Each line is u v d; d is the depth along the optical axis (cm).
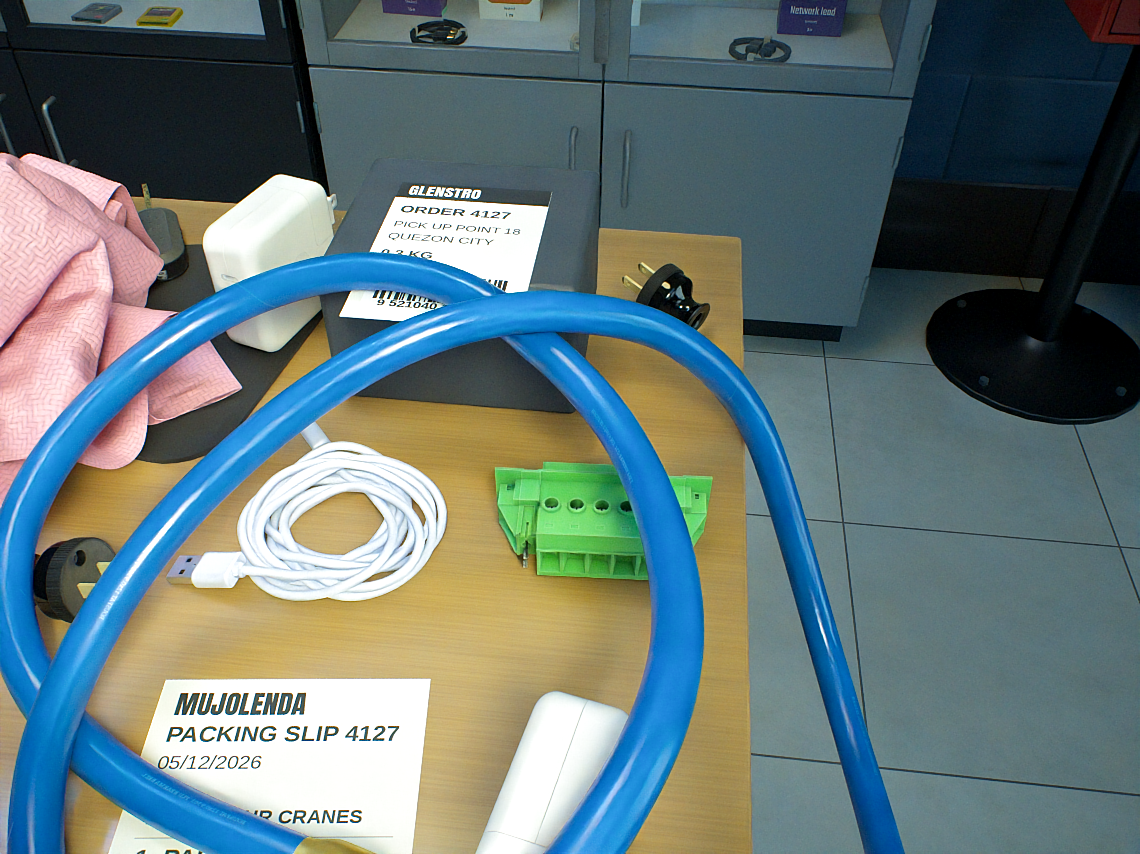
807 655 134.9
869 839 42.4
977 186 188.5
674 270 53.3
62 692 34.0
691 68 147.4
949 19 169.2
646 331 41.6
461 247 46.8
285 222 49.6
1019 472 160.6
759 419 46.9
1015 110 178.2
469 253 46.5
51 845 31.7
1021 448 164.6
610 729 29.3
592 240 50.5
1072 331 183.5
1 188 43.2
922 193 190.7
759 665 133.7
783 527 49.4
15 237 43.0
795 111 150.0
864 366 179.8
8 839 31.8
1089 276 198.6
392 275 42.6
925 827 117.6
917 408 171.6
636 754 26.4
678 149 156.1
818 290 170.4
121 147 167.0
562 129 156.1
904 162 187.1
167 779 33.9
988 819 118.4
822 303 172.1
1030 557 147.7
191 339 43.3
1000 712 128.8
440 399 49.8
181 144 165.3
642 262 55.1
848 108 148.8
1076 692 131.1
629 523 40.5
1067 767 123.3
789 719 127.9
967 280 199.8
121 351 47.5
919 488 157.8
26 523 38.6
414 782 35.5
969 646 136.2
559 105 153.5
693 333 43.2
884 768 123.0
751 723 127.4
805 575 49.7
